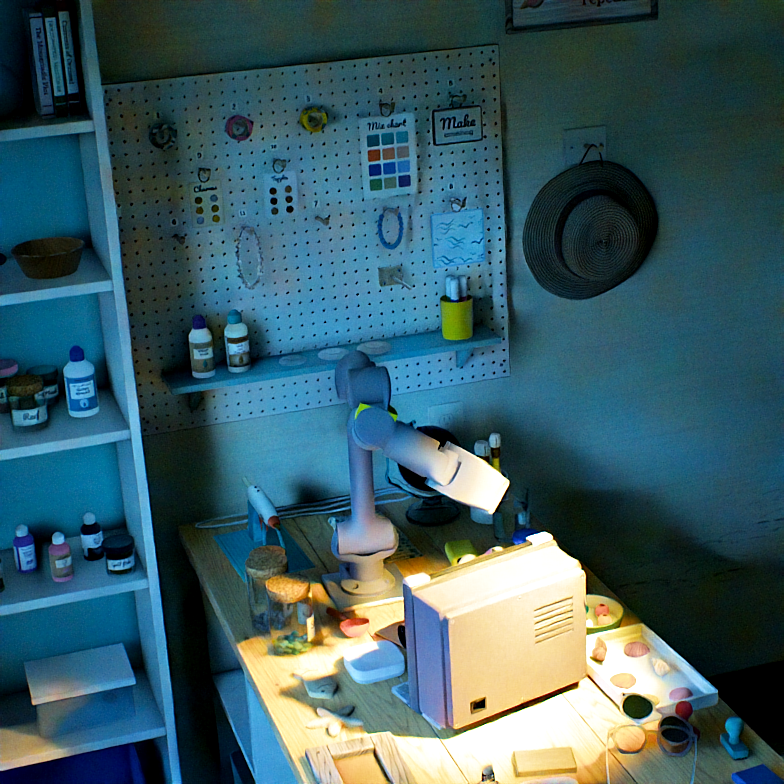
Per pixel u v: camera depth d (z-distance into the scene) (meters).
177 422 3.462
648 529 3.953
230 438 3.535
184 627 3.638
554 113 3.544
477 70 3.435
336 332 3.515
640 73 3.579
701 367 3.860
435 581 2.686
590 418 3.806
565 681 2.776
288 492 3.618
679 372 3.845
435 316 3.577
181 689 3.683
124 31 3.202
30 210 3.228
